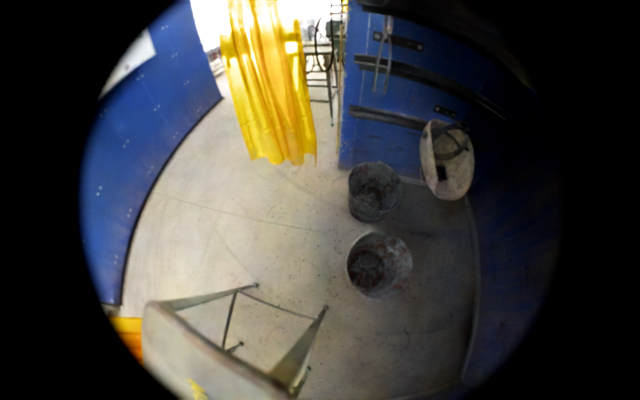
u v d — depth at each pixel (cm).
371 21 27.4
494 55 15.6
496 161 57.4
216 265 70.7
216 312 57.5
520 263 31.1
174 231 79.2
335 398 34.8
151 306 11.2
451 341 44.3
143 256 66.4
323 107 139.4
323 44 98.4
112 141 39.6
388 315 58.7
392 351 48.4
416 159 78.8
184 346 9.5
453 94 40.3
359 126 69.2
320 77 187.3
